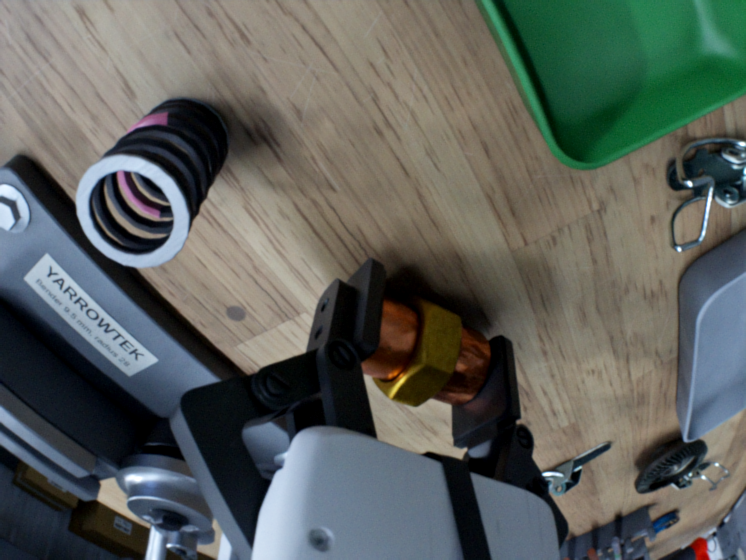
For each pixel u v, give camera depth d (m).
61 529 1.915
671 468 0.304
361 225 0.167
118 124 0.135
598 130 0.128
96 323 0.174
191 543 0.233
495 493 0.119
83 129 0.134
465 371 0.169
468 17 0.122
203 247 0.169
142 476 0.187
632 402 0.256
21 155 0.136
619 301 0.198
